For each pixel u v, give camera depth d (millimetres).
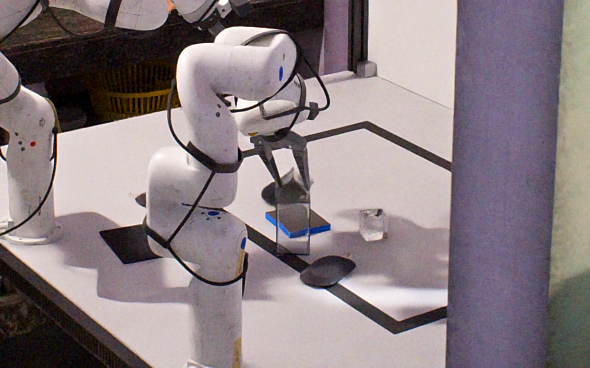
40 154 3536
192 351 3003
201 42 4773
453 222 1369
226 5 3497
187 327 3225
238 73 2871
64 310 3298
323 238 3610
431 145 4125
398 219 3705
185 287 3387
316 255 3530
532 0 1241
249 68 2866
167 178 2910
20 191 3554
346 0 5016
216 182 2887
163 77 5242
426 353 3128
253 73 2864
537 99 1255
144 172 3960
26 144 3516
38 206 3538
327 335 3195
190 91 2858
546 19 1231
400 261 3502
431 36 4383
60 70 4548
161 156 2928
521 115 1274
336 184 3892
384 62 4577
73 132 4207
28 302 4707
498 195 1314
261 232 3639
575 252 1287
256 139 3414
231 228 2922
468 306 1372
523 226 1294
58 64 4540
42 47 4500
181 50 4744
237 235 2924
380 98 4444
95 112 5107
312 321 3248
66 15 4711
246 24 4842
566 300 1295
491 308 1346
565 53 1226
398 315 3272
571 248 1284
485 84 1304
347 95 4466
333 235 3625
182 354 3124
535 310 1299
